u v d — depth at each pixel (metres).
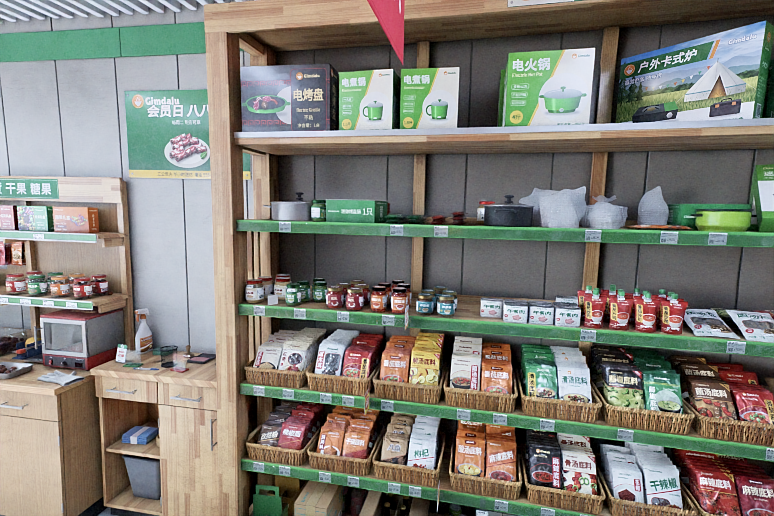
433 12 1.718
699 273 2.061
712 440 1.708
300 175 2.432
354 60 2.295
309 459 2.110
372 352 2.119
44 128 2.759
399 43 1.616
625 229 1.748
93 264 2.764
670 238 1.657
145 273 2.725
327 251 2.449
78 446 2.432
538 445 1.985
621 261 2.126
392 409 1.979
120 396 2.410
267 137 1.965
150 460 2.504
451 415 1.924
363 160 2.345
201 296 2.658
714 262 2.043
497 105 2.167
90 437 2.502
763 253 1.998
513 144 1.854
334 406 2.549
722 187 2.002
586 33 2.049
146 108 2.584
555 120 1.709
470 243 2.272
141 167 2.637
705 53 1.670
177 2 2.430
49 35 2.663
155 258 2.697
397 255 2.364
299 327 2.540
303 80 1.929
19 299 2.582
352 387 2.016
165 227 2.657
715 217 1.654
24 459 2.387
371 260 2.399
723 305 2.055
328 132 1.897
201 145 2.535
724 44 1.624
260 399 2.513
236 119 2.012
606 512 1.863
